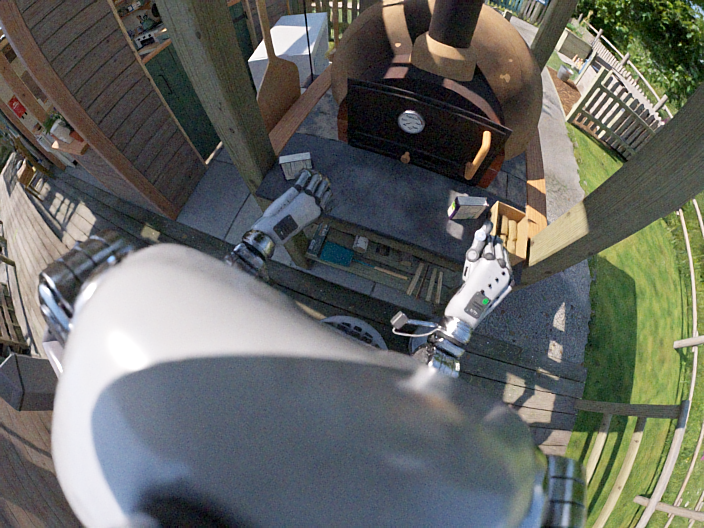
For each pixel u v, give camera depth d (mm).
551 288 1520
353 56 602
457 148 571
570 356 1360
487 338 1414
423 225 636
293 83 784
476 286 374
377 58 555
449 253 613
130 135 964
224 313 71
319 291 1491
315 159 697
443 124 520
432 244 620
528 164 733
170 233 1595
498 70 478
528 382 1318
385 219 638
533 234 644
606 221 320
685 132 106
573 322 1439
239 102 444
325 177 498
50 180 1899
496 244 400
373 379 74
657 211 221
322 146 713
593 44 2560
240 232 1600
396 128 587
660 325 1391
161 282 70
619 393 1222
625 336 1381
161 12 193
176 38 255
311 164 629
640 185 227
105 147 829
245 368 58
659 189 191
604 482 936
